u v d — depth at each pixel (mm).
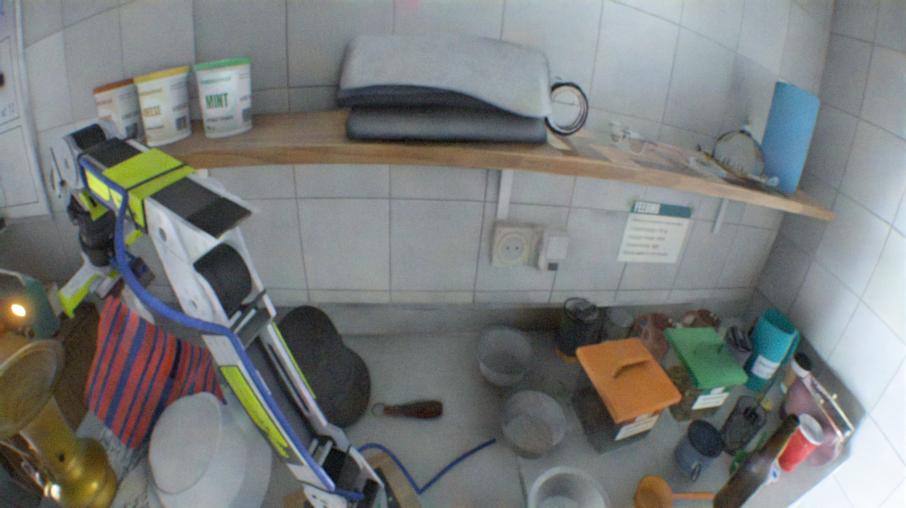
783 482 518
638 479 571
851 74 537
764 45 607
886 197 484
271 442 345
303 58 564
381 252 768
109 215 317
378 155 426
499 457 610
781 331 655
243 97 448
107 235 329
